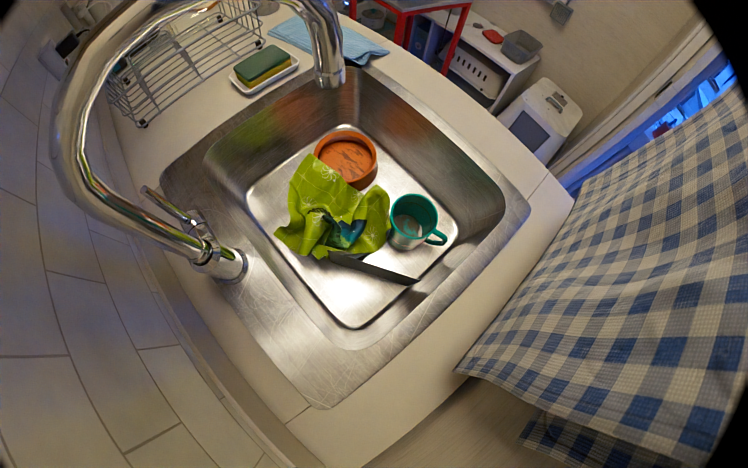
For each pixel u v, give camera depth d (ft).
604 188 0.773
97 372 0.403
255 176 1.782
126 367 0.508
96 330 0.484
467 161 1.339
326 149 1.874
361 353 1.060
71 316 0.422
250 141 1.502
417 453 0.859
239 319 1.094
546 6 2.790
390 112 1.564
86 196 0.345
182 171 1.270
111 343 0.511
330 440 0.965
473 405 0.902
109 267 0.700
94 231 0.712
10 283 0.267
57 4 0.841
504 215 1.221
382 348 1.064
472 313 1.109
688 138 0.345
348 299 1.638
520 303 0.734
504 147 1.335
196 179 1.258
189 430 0.544
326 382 1.025
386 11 5.406
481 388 0.968
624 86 2.633
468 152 1.307
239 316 1.088
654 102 1.553
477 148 1.325
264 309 1.099
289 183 1.708
